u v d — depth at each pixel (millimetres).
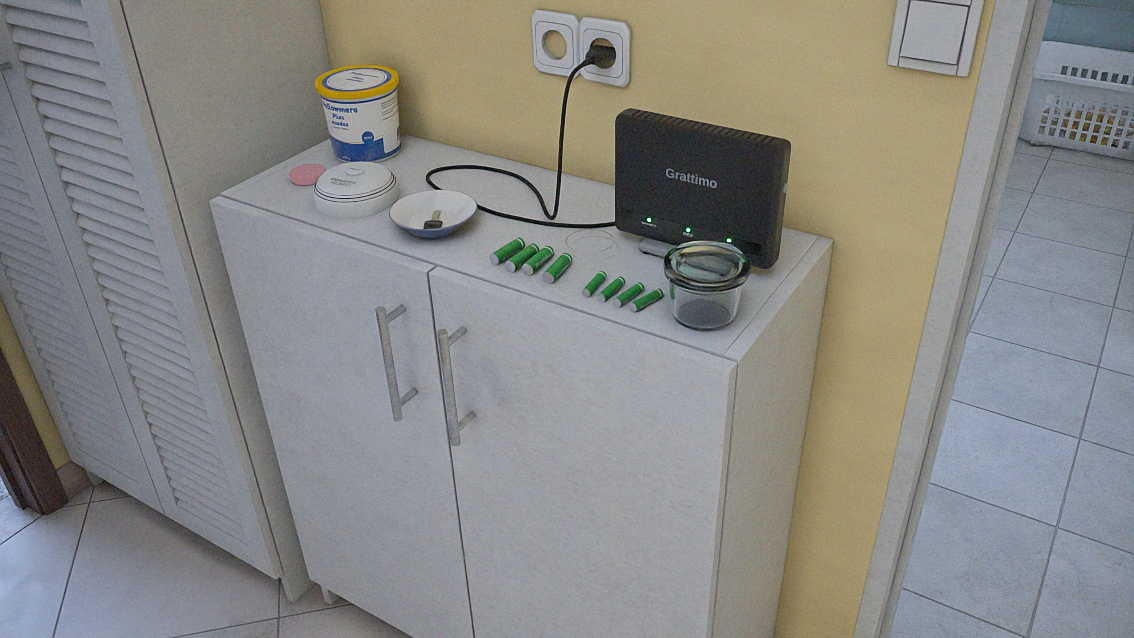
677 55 1113
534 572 1271
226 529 1697
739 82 1086
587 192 1241
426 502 1333
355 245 1143
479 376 1127
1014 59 917
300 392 1373
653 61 1134
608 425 1045
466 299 1071
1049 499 1899
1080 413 2117
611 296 1027
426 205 1195
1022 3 889
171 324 1422
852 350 1182
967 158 989
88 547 1866
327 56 1430
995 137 963
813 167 1088
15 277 1657
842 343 1185
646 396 990
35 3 1200
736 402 955
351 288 1180
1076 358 2288
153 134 1213
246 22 1285
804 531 1380
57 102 1287
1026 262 2670
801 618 1475
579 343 1006
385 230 1169
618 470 1073
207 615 1719
